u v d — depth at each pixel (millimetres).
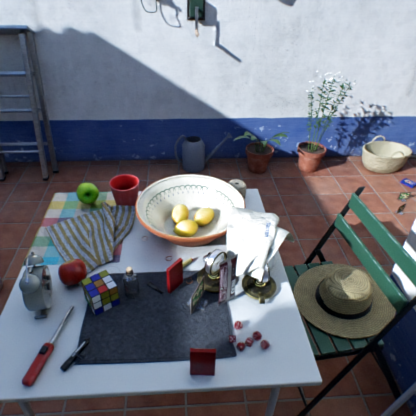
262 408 1500
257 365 880
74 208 1367
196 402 1516
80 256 1153
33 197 2665
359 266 2158
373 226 1258
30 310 942
